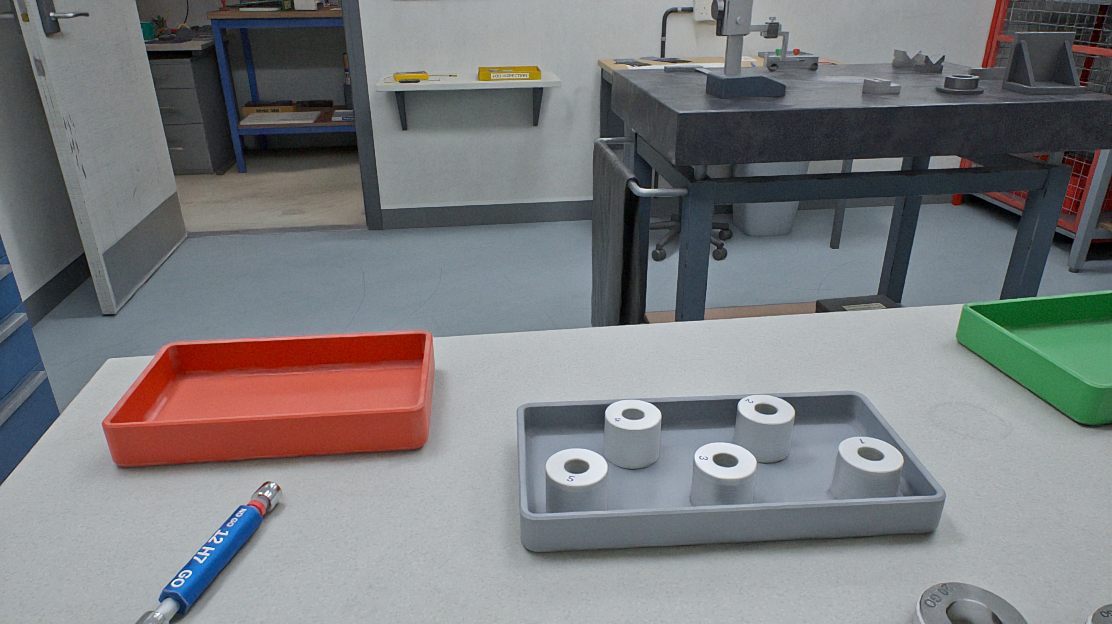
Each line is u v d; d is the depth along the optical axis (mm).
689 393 481
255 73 4983
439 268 3151
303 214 3834
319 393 476
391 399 469
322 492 393
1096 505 381
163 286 2991
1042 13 3599
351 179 4446
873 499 352
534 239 3472
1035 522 370
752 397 421
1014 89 1562
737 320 578
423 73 3170
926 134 1456
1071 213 3401
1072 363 506
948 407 465
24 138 2685
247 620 317
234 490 395
